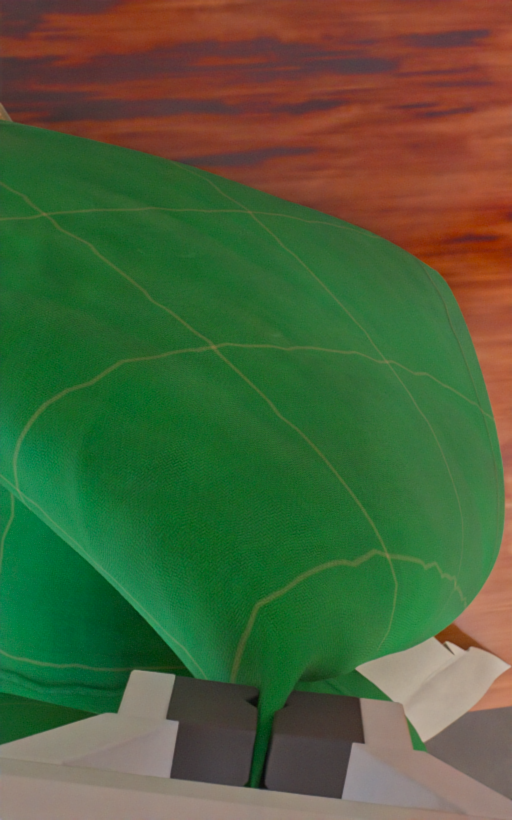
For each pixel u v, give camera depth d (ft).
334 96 1.066
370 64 1.066
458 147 1.094
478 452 0.931
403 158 1.088
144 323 0.729
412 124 1.083
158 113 1.044
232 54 1.045
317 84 1.062
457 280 1.120
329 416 0.720
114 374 0.679
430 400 0.872
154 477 0.618
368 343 0.860
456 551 0.775
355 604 0.584
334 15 1.052
